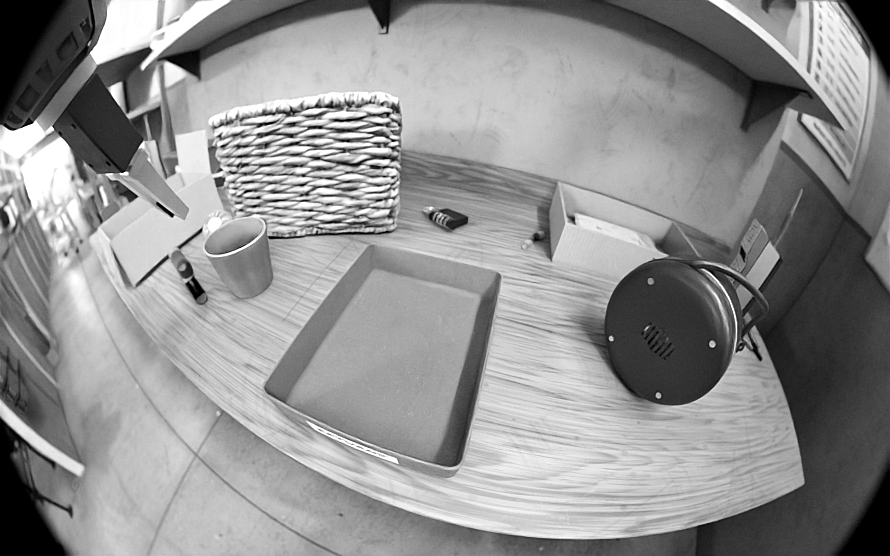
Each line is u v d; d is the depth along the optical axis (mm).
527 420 271
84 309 878
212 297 343
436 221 547
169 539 304
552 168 619
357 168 418
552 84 494
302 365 276
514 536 681
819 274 390
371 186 447
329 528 635
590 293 443
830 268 328
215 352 274
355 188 447
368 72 569
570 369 325
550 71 476
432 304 388
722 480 174
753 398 262
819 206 310
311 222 466
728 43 210
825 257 358
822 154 226
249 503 612
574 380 313
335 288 324
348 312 360
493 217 609
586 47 415
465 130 619
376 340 331
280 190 414
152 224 332
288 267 418
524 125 573
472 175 682
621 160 549
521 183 660
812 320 403
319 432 229
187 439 700
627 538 610
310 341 287
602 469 222
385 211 477
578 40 410
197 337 283
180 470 579
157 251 354
